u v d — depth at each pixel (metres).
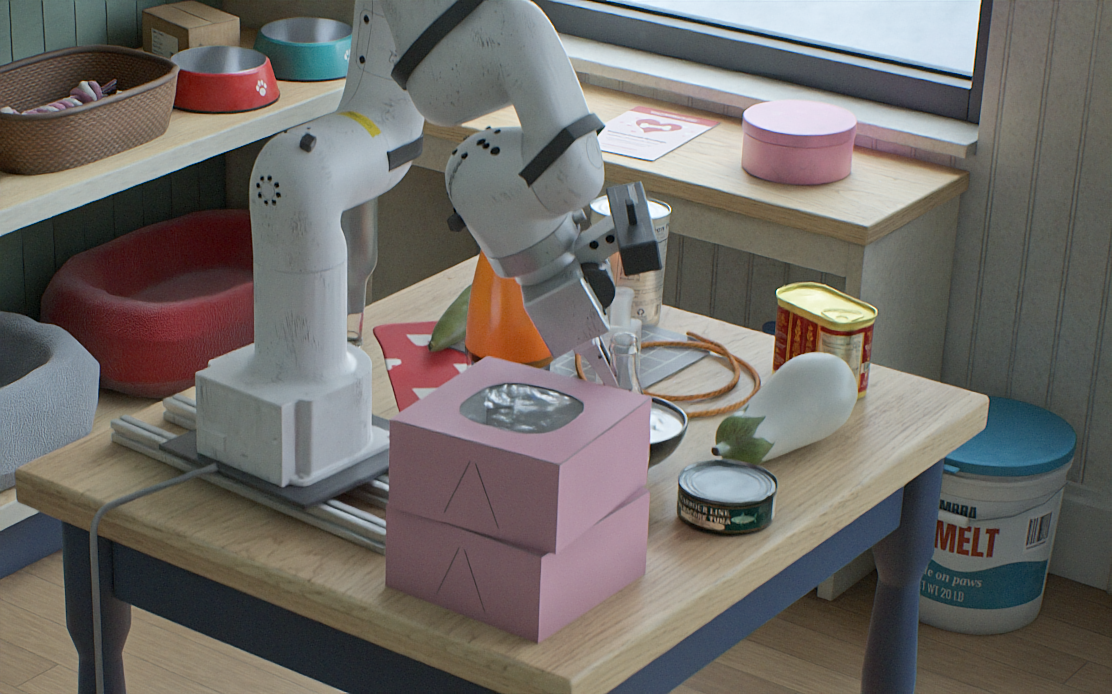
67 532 2.349
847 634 3.740
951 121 3.830
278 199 2.184
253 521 2.243
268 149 2.188
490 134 2.065
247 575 2.189
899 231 3.659
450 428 2.047
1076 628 3.761
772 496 2.228
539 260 2.080
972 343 3.872
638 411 2.091
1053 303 3.767
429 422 2.057
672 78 4.009
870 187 3.697
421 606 2.109
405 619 2.092
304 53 4.176
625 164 3.777
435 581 2.103
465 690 2.132
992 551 3.674
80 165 3.808
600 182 2.051
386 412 2.449
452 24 2.027
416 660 2.156
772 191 3.678
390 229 4.175
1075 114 3.646
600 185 2.053
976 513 3.649
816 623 3.768
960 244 3.828
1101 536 3.840
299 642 2.237
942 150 3.760
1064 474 3.682
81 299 4.143
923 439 2.407
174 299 4.304
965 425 2.468
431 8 2.030
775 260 4.038
